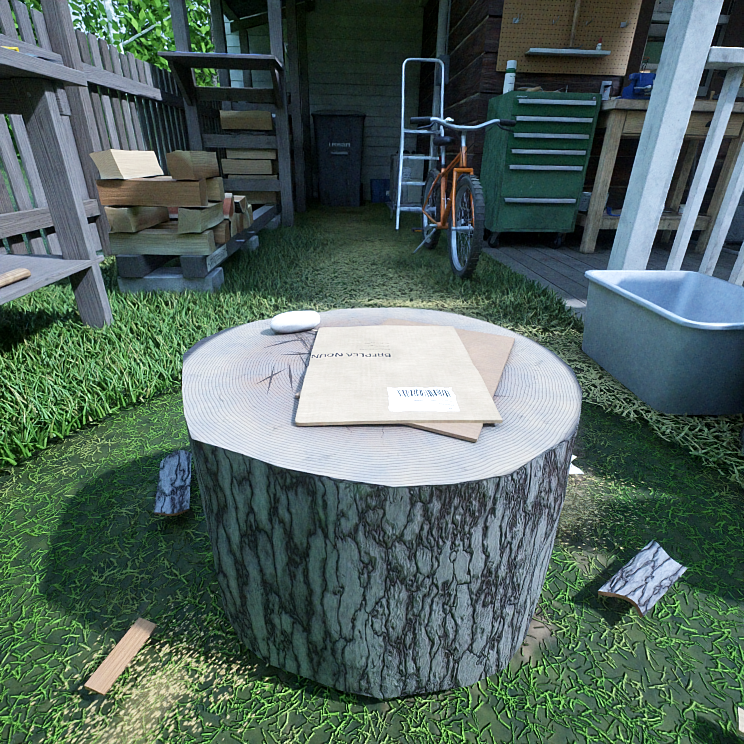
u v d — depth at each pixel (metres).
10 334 1.423
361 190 5.787
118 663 0.549
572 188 2.925
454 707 0.543
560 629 0.636
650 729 0.526
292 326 0.675
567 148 2.815
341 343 0.631
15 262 1.380
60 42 2.147
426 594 0.450
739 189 1.441
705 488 0.917
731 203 1.460
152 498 0.860
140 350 1.346
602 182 2.829
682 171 3.254
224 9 4.729
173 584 0.690
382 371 0.547
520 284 2.182
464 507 0.398
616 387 1.251
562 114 2.728
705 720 0.536
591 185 3.401
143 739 0.508
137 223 1.830
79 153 2.361
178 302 1.871
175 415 1.132
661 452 1.028
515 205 2.952
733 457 0.942
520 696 0.556
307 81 5.271
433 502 0.389
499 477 0.391
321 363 0.571
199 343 0.646
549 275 2.435
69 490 0.876
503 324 1.679
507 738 0.515
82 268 1.389
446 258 2.782
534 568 0.515
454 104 3.820
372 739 0.512
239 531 0.461
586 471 0.960
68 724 0.520
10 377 1.171
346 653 0.495
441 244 3.174
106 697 0.546
